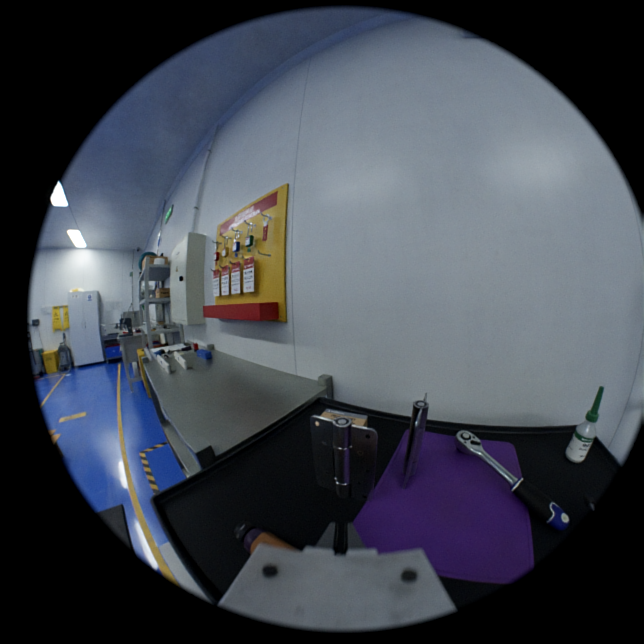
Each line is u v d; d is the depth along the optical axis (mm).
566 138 163
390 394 518
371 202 491
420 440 230
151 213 2046
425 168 403
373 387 542
